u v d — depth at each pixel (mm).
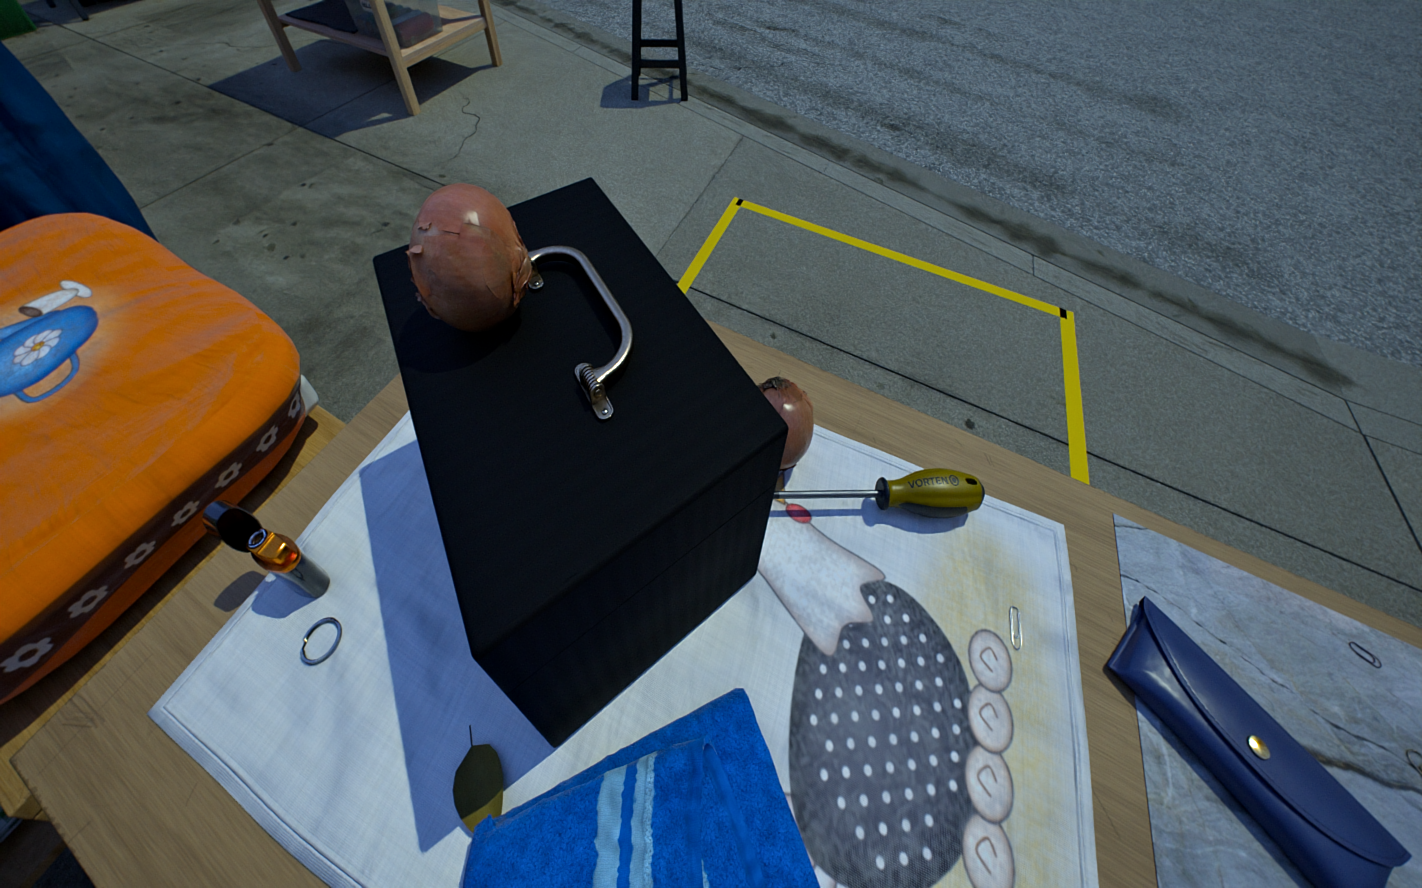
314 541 418
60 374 465
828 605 395
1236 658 378
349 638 374
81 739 334
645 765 301
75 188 1442
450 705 349
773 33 3413
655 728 344
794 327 1680
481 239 273
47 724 339
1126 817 321
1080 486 466
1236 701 341
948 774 331
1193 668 353
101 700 348
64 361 474
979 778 330
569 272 355
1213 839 314
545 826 283
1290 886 302
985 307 1760
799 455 432
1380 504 1320
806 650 375
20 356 477
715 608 385
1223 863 307
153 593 451
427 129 2477
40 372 466
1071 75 3066
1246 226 2102
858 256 1924
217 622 380
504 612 216
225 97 2648
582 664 280
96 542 381
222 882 294
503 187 2170
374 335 1619
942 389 1529
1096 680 368
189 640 372
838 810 319
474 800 316
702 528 280
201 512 457
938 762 335
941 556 421
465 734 339
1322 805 307
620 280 351
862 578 409
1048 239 2015
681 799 297
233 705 346
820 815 317
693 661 369
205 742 333
